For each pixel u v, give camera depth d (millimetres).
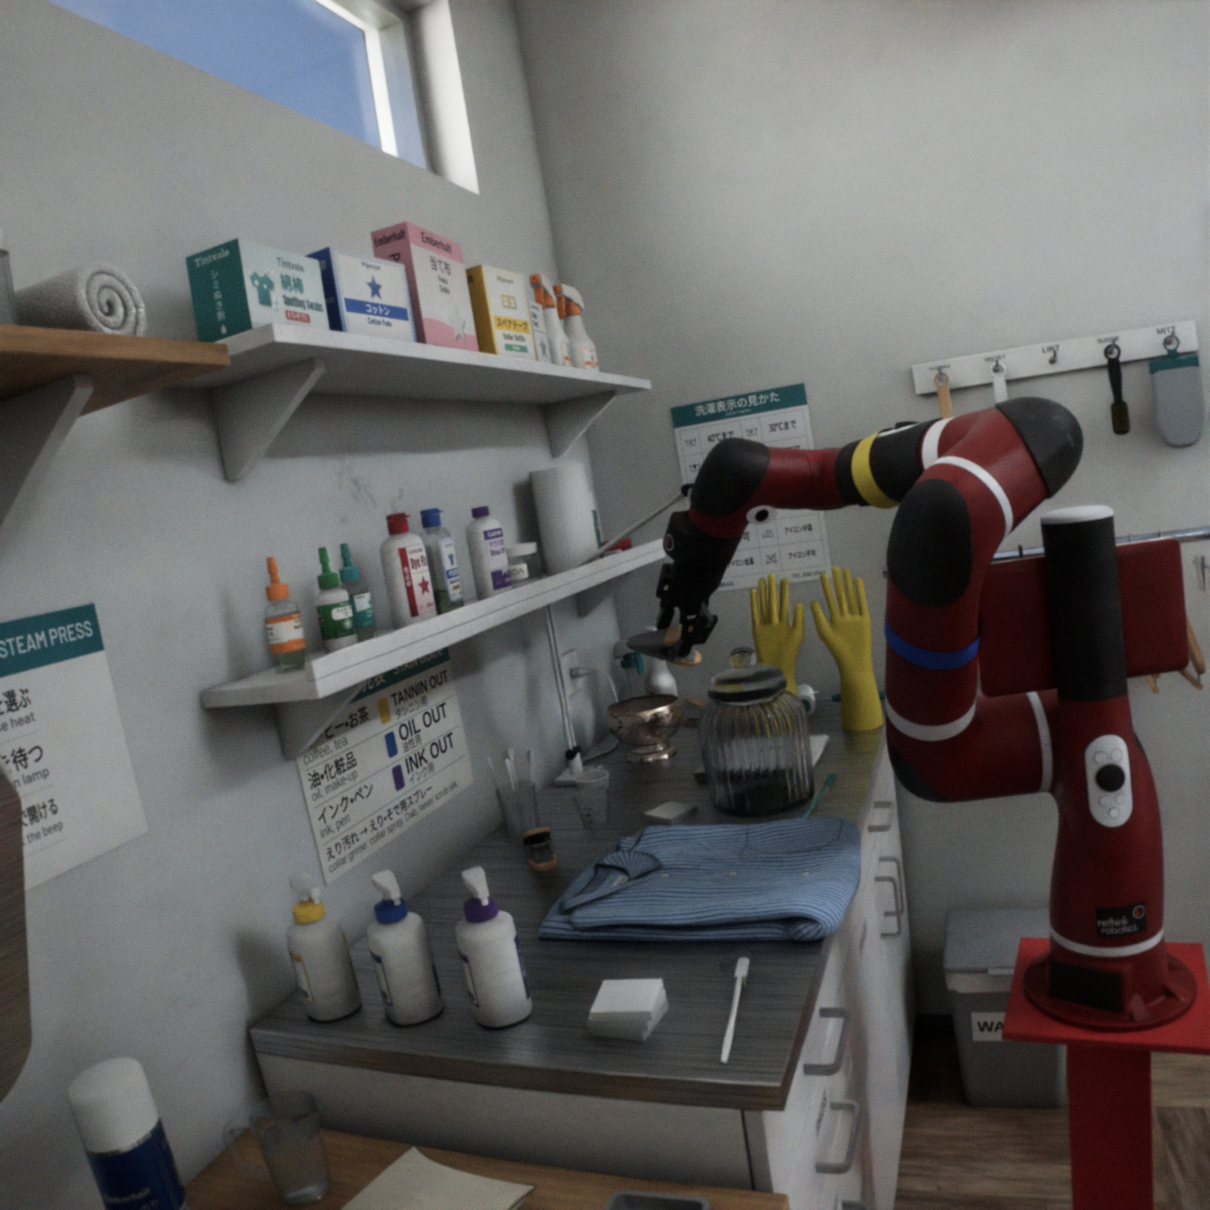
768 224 1919
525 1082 859
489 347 1469
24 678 801
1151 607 1044
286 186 1224
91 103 919
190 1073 915
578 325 1893
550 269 2061
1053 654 1073
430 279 1308
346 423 1311
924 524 870
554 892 1254
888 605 983
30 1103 746
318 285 1063
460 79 1740
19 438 706
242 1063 984
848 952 1263
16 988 513
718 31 1877
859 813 1345
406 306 1225
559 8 1987
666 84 1937
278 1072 984
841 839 1182
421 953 959
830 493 1252
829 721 1851
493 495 1703
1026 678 1083
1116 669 1016
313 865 1145
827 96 1826
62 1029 787
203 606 1025
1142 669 1059
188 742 982
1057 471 887
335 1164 882
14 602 802
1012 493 866
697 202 1963
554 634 1733
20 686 796
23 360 598
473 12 1822
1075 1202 1124
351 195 1368
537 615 1817
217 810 1008
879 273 1858
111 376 709
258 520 1124
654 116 1960
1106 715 1020
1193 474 1711
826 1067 926
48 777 812
